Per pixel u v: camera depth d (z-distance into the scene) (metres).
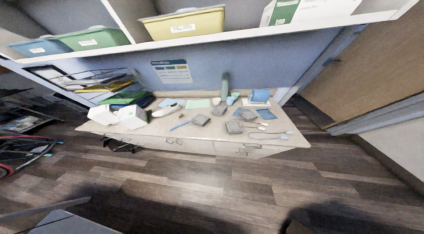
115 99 0.789
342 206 0.760
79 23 0.480
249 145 0.547
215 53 0.540
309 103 1.580
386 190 0.810
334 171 0.953
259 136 0.463
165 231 0.739
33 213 0.653
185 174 1.056
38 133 1.923
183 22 0.282
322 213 0.740
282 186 0.895
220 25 0.283
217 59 0.568
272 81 0.657
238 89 0.756
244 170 1.034
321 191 0.842
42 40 0.377
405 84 0.749
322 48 0.464
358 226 0.677
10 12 0.434
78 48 0.394
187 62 0.606
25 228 0.824
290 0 0.246
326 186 0.866
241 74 0.637
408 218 0.685
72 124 2.076
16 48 0.422
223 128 0.528
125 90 0.934
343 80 1.141
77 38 0.357
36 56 0.452
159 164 1.175
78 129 0.646
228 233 0.704
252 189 0.897
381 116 0.881
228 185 0.939
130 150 1.301
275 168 1.022
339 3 0.243
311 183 0.893
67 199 0.967
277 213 0.761
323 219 0.716
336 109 1.199
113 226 0.786
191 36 0.314
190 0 0.371
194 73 0.672
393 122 0.897
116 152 1.377
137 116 0.542
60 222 0.691
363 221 0.692
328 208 0.758
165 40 0.306
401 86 0.765
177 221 0.776
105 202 0.919
